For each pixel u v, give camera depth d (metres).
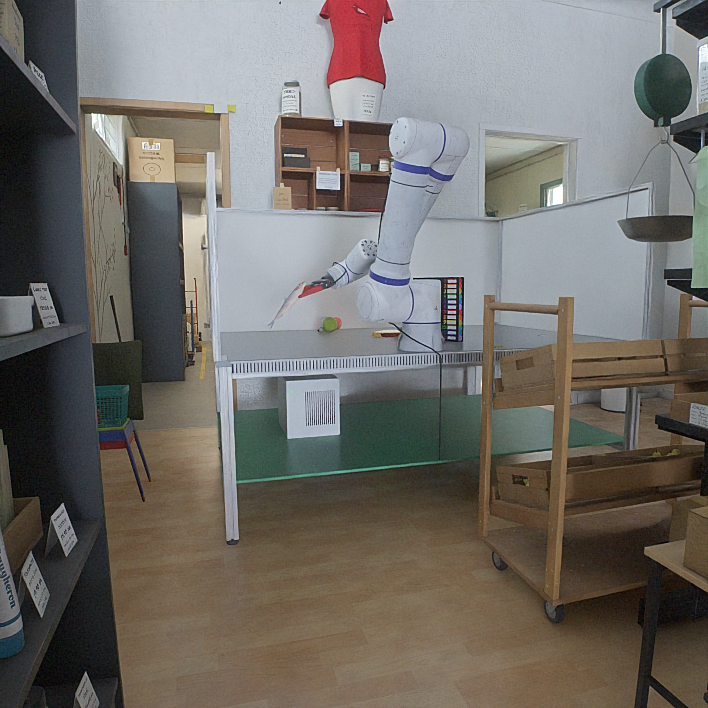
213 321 1.846
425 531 2.075
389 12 3.312
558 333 1.340
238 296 3.123
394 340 2.555
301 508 2.304
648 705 1.162
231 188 3.394
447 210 3.801
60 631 0.958
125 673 1.286
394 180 1.844
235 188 3.401
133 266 5.268
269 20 3.329
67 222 0.884
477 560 1.844
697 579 0.942
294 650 1.382
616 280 2.546
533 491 1.532
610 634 1.422
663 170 4.261
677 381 1.623
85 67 3.085
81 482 0.939
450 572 1.768
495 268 3.560
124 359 2.525
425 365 2.096
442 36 3.640
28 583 0.648
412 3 3.557
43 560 0.798
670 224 1.494
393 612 1.549
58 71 0.852
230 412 1.909
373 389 3.813
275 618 1.522
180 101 3.250
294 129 3.443
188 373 6.018
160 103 3.205
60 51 0.849
